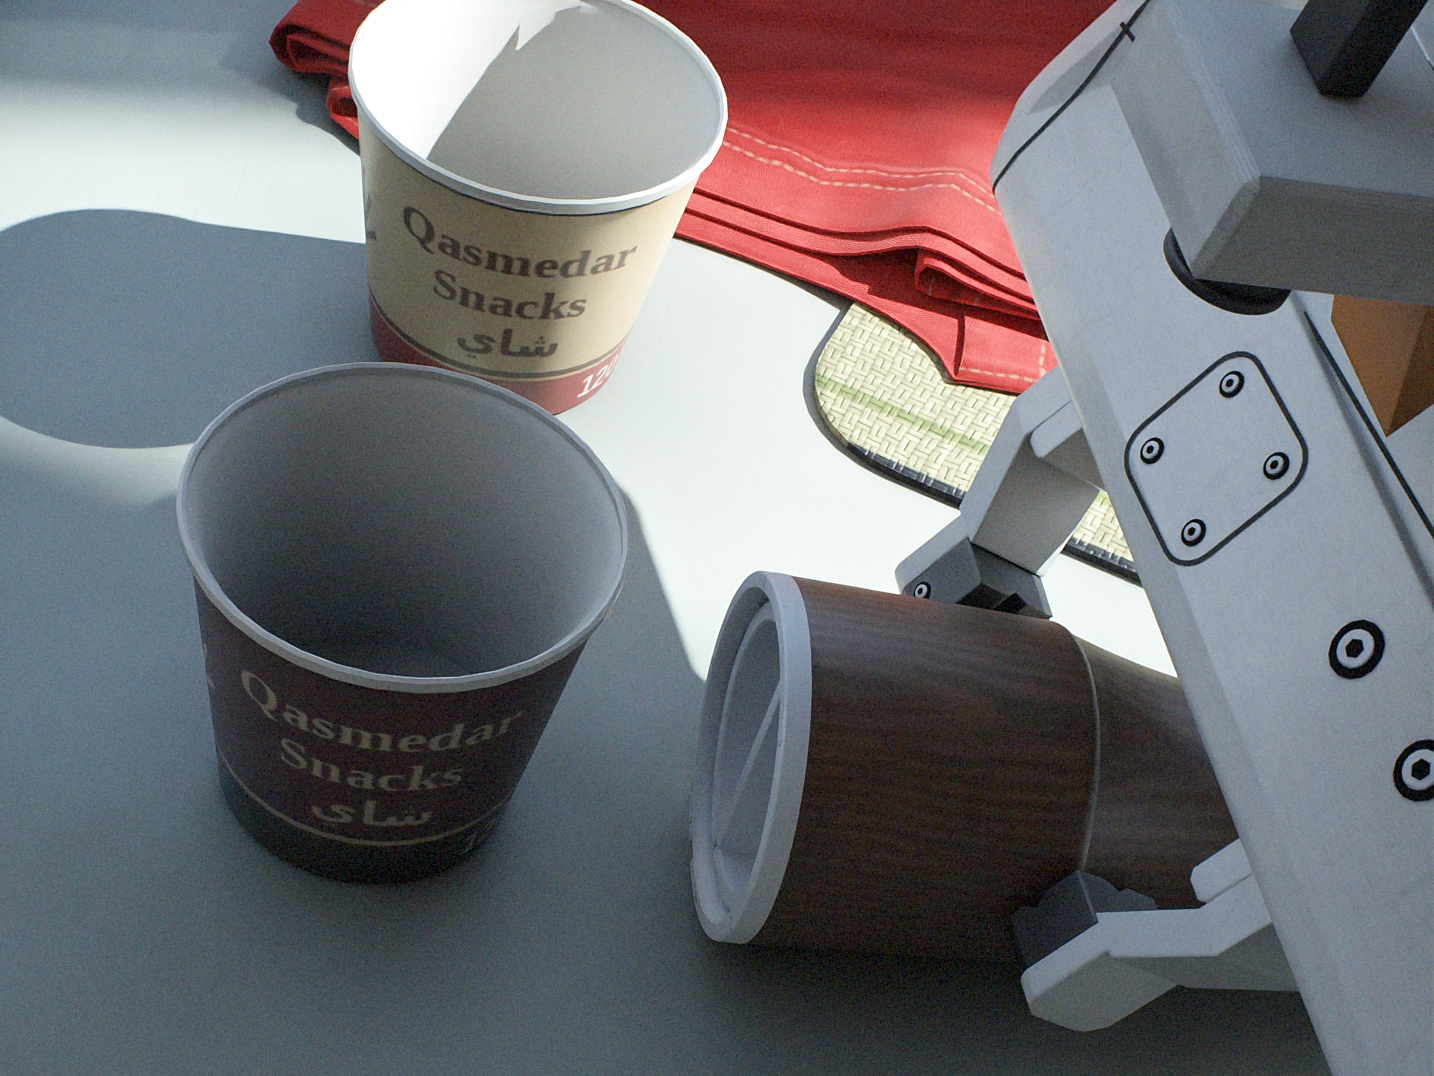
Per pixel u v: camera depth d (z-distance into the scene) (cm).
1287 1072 43.8
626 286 49.4
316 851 42.7
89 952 41.7
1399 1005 34.5
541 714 41.3
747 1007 43.0
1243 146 31.6
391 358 51.5
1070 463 43.6
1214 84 32.3
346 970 42.2
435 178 46.6
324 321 52.5
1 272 52.0
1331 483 37.9
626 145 51.9
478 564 44.6
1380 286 32.9
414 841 42.4
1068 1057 43.3
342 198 55.2
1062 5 62.2
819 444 52.4
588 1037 42.1
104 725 44.8
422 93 51.3
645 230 48.2
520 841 44.5
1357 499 37.5
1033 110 44.8
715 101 49.5
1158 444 40.5
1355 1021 34.9
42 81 56.2
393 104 50.7
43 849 42.9
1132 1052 43.6
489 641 45.1
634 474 51.0
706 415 52.4
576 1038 42.0
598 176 52.6
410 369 43.0
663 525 50.2
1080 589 50.8
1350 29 32.1
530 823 44.8
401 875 43.2
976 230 55.7
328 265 53.7
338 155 56.1
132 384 50.5
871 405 53.1
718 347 53.9
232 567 42.9
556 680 40.6
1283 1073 43.8
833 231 56.3
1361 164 32.0
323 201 55.0
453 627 45.4
